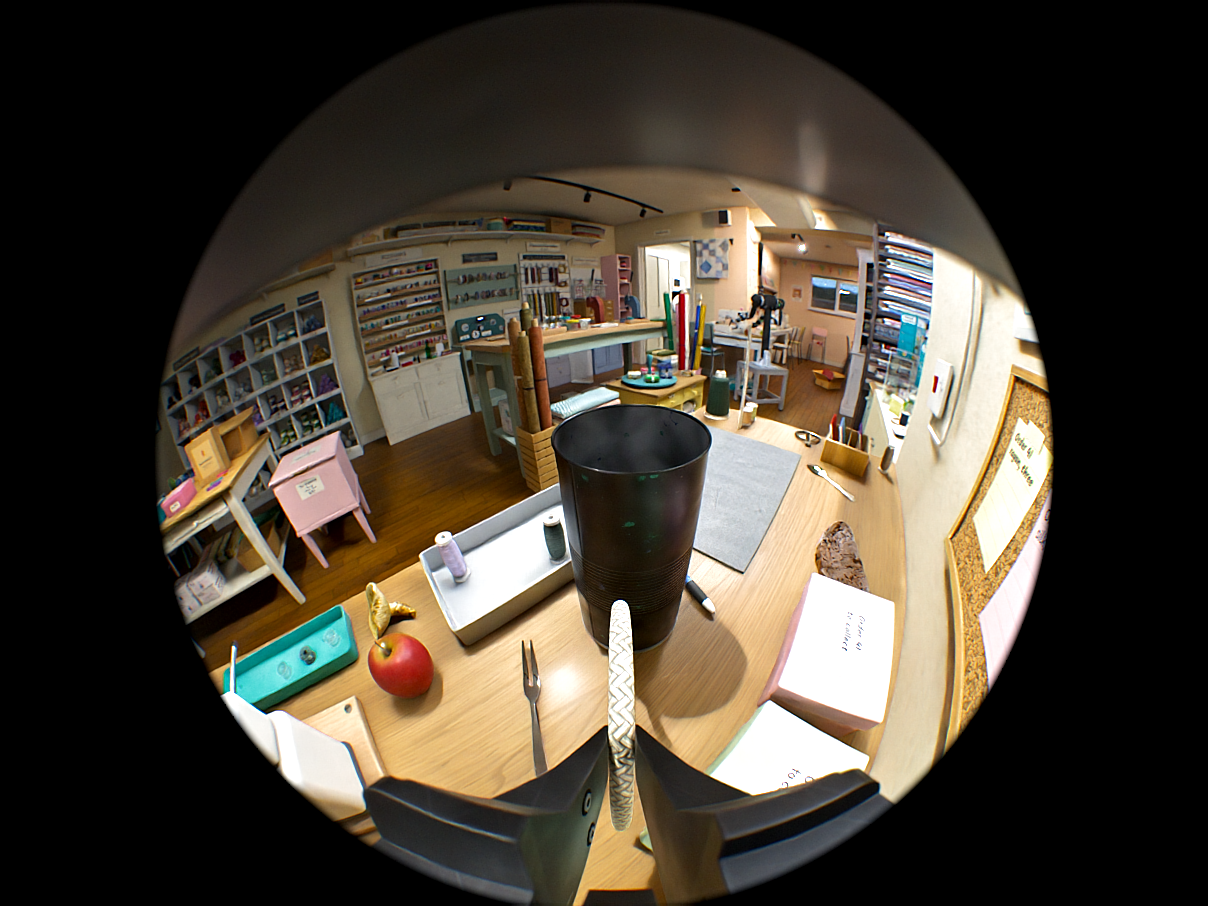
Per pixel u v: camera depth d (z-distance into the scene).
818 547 0.314
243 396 1.342
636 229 3.963
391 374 2.445
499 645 0.246
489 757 0.147
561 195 2.628
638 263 4.233
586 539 0.178
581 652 0.242
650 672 0.220
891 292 1.235
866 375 1.628
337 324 2.117
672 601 0.213
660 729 0.172
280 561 0.886
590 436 0.231
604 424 0.233
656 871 0.062
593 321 2.431
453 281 2.901
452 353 2.921
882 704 0.100
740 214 2.804
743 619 0.256
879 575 0.257
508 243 3.183
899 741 0.079
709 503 0.422
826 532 0.328
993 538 0.084
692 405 2.359
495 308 3.441
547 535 0.317
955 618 0.097
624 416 0.233
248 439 0.888
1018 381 0.067
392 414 2.595
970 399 0.169
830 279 4.906
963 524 0.138
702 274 3.542
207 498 0.469
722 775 0.100
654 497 0.150
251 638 0.610
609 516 0.159
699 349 2.376
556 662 0.233
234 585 0.642
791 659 0.160
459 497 1.829
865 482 0.430
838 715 0.114
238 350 1.244
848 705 0.113
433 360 2.730
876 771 0.075
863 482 0.431
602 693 0.205
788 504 0.407
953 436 0.211
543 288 3.799
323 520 1.134
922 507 0.271
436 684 0.199
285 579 0.852
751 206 2.650
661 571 0.183
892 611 0.163
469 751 0.148
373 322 2.410
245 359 1.266
